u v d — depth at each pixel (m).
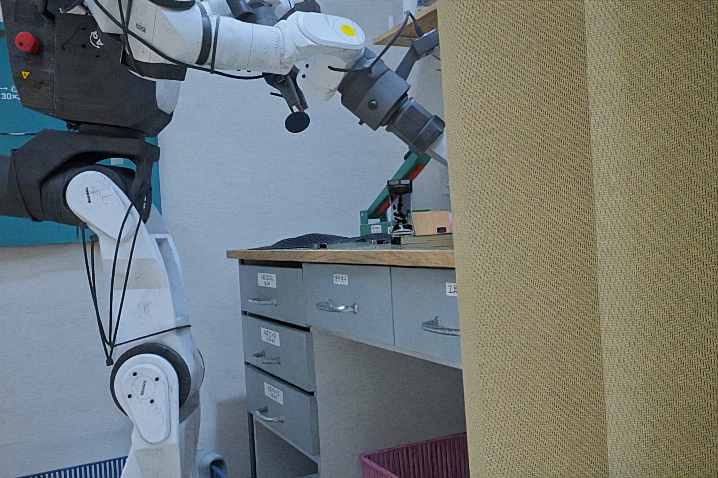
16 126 2.056
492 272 0.265
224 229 2.350
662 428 0.171
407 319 1.216
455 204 0.272
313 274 1.591
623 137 0.171
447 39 0.269
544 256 0.258
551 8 0.255
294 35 1.007
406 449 1.765
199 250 2.314
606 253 0.175
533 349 0.261
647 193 0.171
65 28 1.217
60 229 2.101
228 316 2.352
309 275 1.613
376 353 1.733
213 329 2.330
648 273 0.171
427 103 2.445
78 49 1.223
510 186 0.261
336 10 2.536
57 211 1.296
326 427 1.674
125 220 1.249
